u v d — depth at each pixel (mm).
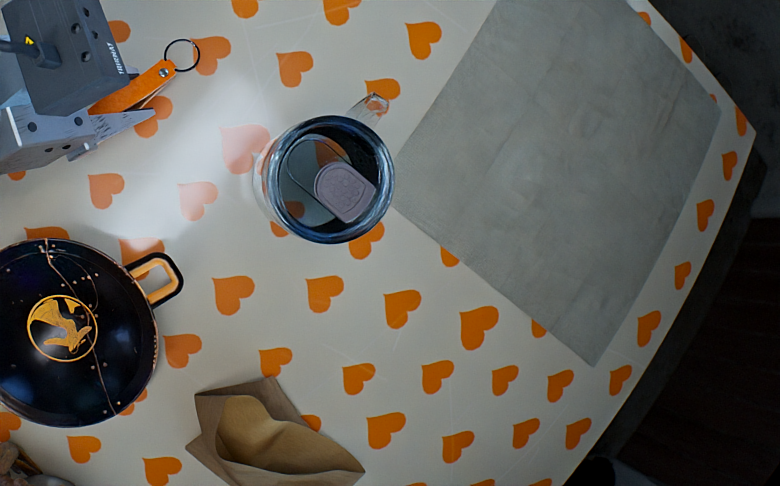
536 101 565
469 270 540
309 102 571
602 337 520
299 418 510
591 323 524
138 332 488
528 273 537
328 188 446
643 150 553
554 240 541
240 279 545
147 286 545
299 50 579
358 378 526
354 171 447
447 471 503
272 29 583
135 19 587
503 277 537
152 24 586
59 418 468
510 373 520
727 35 1195
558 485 490
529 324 528
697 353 1187
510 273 537
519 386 516
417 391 521
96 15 360
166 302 543
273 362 531
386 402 520
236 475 481
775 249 1111
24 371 494
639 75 567
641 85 565
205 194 559
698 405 1039
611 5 581
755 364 929
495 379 519
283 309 539
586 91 566
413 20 582
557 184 551
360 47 579
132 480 511
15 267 500
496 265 539
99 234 554
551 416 508
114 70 348
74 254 495
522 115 564
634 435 1194
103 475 512
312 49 579
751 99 1247
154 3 589
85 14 346
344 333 534
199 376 530
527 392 515
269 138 566
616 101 563
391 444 512
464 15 582
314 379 527
